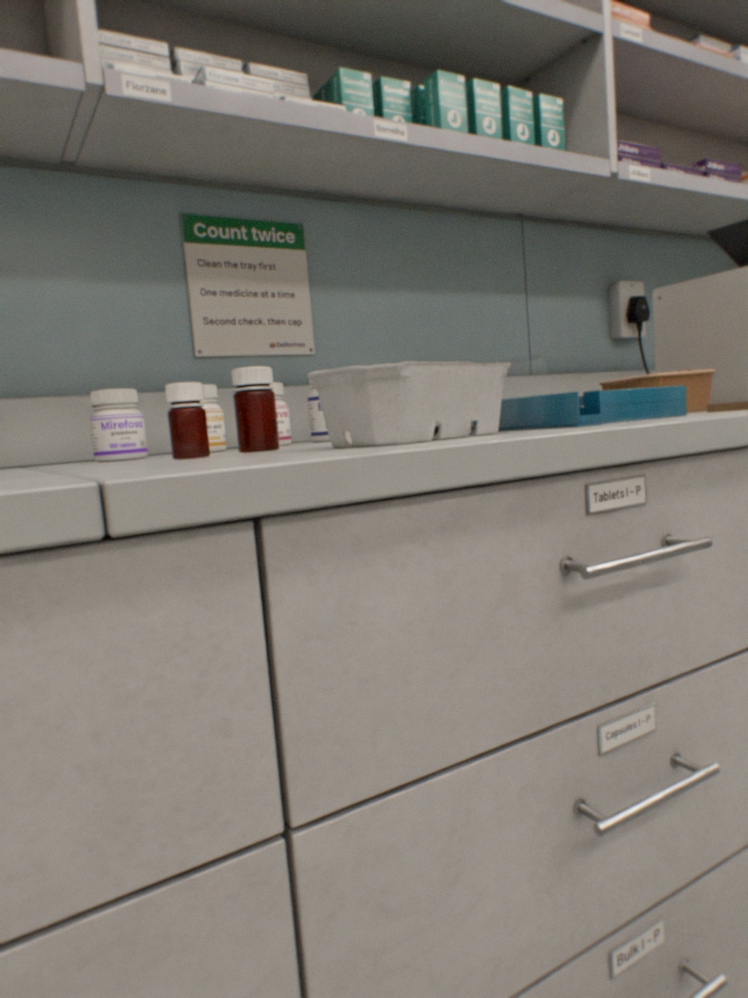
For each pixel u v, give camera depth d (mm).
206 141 898
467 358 1295
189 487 394
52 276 930
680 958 670
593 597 585
